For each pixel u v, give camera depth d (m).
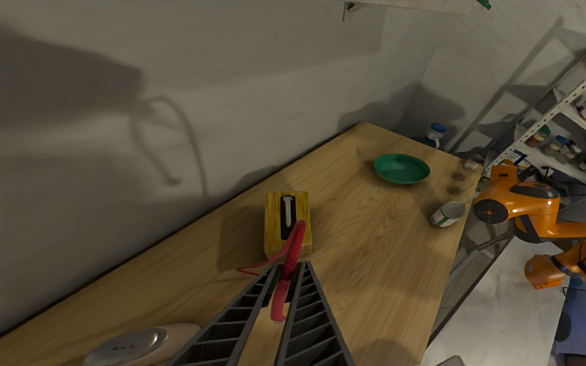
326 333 0.083
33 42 0.146
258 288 0.096
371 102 0.715
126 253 0.302
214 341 0.068
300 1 0.288
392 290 0.456
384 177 0.573
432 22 0.729
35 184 0.187
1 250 0.195
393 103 0.931
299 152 0.526
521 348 0.629
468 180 0.842
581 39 0.968
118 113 0.204
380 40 0.520
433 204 0.665
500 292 0.706
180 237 0.332
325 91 0.460
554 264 0.739
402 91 0.932
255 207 0.408
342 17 0.369
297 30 0.311
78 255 0.252
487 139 1.480
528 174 0.512
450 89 1.143
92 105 0.187
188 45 0.217
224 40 0.241
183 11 0.198
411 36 0.656
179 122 0.254
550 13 0.878
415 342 0.423
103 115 0.196
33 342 0.229
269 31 0.277
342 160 0.576
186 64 0.225
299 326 0.081
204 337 0.071
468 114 1.290
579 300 1.282
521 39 0.955
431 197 0.677
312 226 0.443
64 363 0.232
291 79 0.359
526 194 0.386
